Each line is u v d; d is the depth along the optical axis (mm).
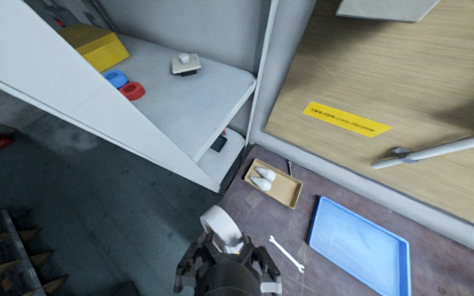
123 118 91
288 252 460
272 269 145
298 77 301
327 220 498
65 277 1079
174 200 1359
